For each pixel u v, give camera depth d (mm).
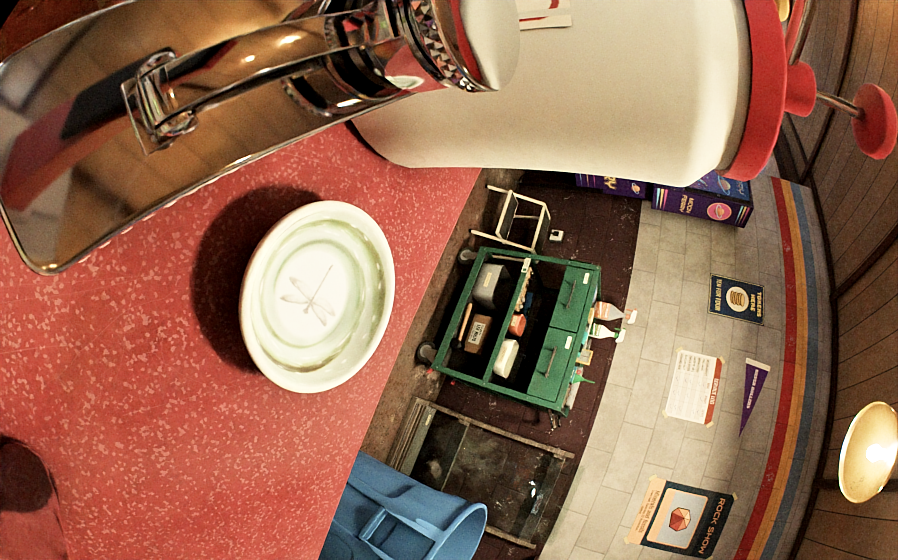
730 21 57
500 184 2428
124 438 81
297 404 171
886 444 329
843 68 710
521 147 137
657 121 92
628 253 2154
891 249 651
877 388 675
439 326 2089
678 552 1252
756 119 74
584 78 93
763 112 70
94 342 70
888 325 664
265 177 129
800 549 791
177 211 96
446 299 2096
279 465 163
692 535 1265
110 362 77
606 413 1802
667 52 71
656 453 1582
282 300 144
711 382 1602
